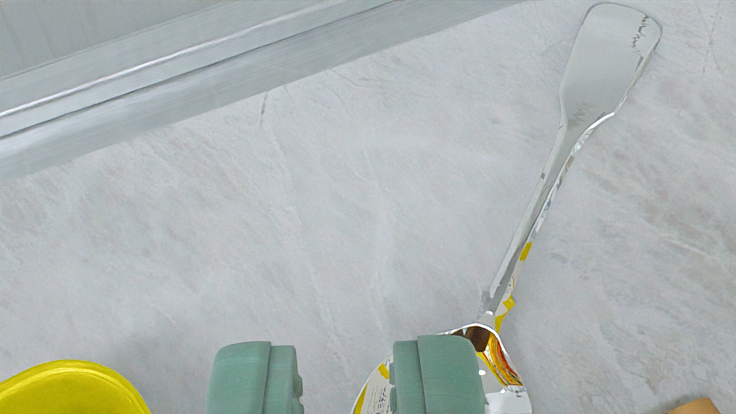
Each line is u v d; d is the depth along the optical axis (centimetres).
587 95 48.3
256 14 49.6
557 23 50.9
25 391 37.2
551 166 46.8
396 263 47.3
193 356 46.0
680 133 49.1
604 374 45.7
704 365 45.9
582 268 47.2
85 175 48.6
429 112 49.5
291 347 21.0
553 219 47.9
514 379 44.8
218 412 19.1
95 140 49.2
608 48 49.3
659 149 48.9
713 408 43.7
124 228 47.8
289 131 49.2
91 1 57.8
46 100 48.4
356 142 49.0
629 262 47.3
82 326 46.4
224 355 20.8
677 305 46.7
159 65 49.0
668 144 49.0
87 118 49.5
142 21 60.3
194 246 47.5
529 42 50.6
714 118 49.4
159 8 60.0
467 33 50.7
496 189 48.3
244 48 50.1
